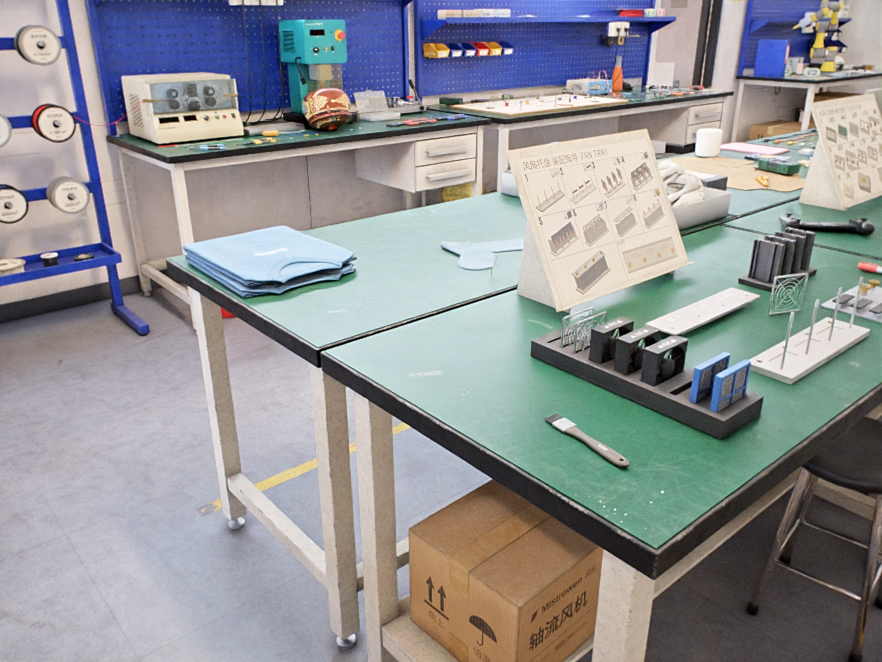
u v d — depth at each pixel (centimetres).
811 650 166.1
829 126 220.2
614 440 101.6
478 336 134.6
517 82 505.7
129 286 377.1
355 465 234.5
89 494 220.5
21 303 346.2
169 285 343.3
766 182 253.9
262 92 388.5
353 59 417.9
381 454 133.1
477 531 139.2
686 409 104.8
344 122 358.8
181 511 212.9
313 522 208.2
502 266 172.1
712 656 164.5
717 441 101.4
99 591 183.3
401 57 438.4
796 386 116.4
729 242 190.1
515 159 141.7
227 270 157.6
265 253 169.4
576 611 137.1
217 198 394.6
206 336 181.2
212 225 397.3
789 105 775.9
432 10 442.8
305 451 242.1
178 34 352.5
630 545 83.1
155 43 347.0
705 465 96.0
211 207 393.9
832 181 221.0
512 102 463.5
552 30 512.6
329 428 143.0
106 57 335.2
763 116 747.3
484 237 194.6
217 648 166.8
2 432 253.3
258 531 204.6
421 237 194.7
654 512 86.9
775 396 113.3
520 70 504.2
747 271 168.6
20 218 302.0
